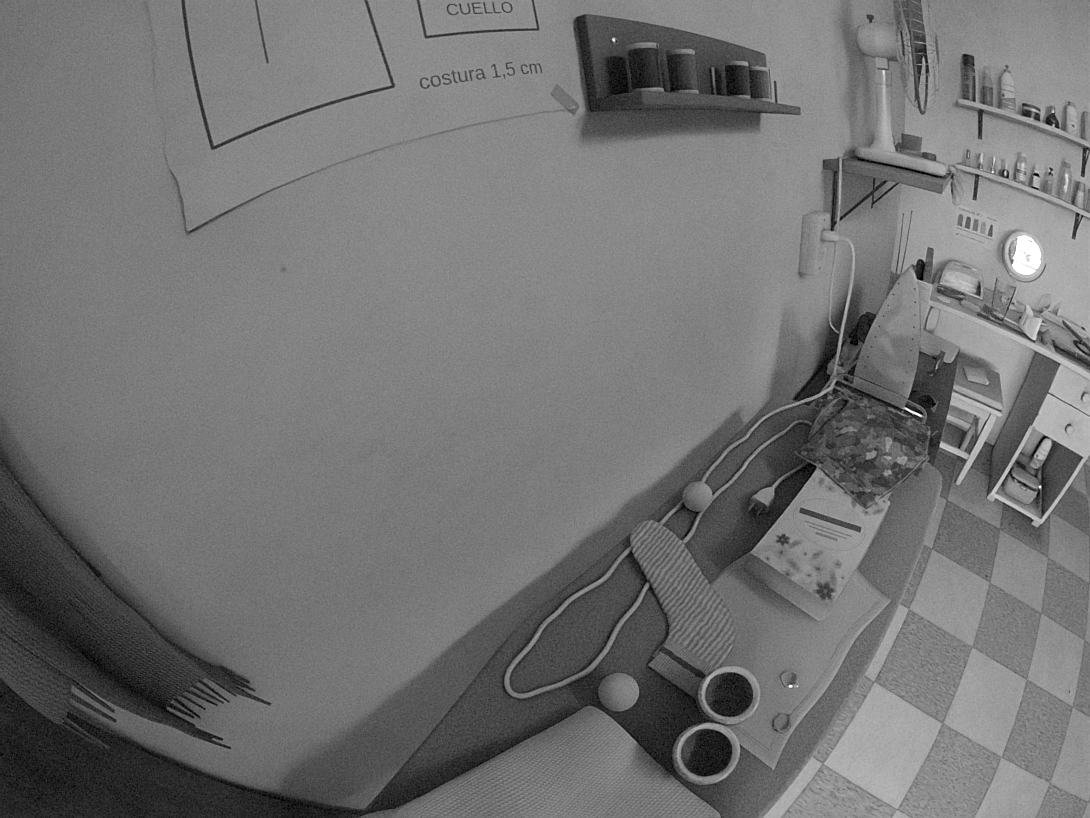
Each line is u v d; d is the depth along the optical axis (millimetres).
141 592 194
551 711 339
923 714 703
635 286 431
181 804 168
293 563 289
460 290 305
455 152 256
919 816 460
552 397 415
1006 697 591
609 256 390
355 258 244
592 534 572
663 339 501
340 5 155
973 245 1150
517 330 356
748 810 227
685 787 257
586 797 256
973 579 964
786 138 527
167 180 142
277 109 168
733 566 438
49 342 115
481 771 274
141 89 103
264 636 286
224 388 214
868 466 457
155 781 161
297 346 240
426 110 228
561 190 325
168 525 205
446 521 386
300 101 175
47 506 128
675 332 512
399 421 314
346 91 189
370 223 241
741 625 379
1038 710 480
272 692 306
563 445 455
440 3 192
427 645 437
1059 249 798
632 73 274
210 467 221
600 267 388
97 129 94
